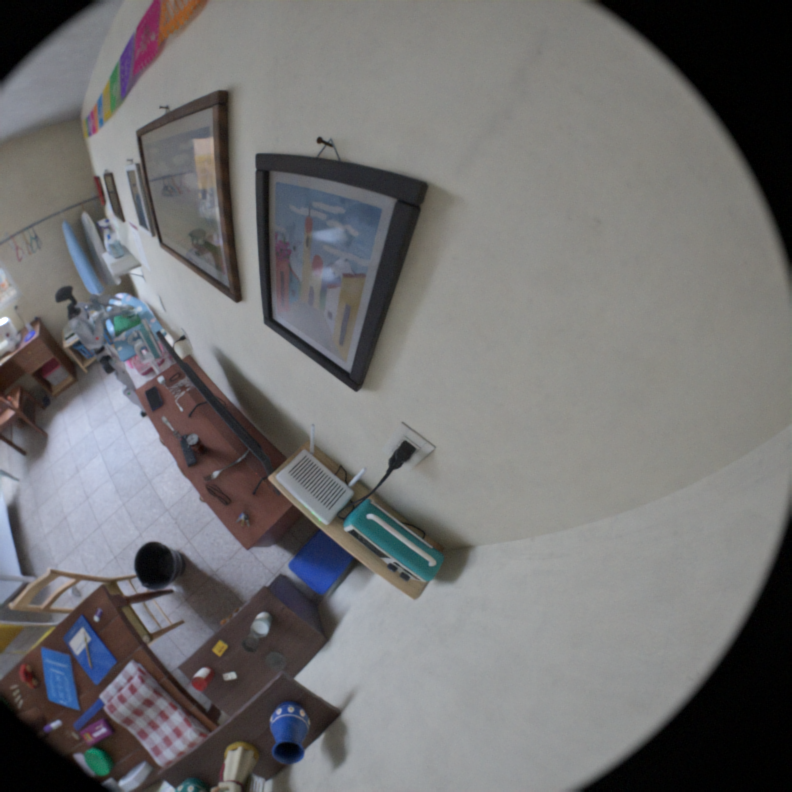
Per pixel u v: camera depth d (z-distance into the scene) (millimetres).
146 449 1667
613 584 131
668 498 124
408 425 379
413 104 120
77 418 1629
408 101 120
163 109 252
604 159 69
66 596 785
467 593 359
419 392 322
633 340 118
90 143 727
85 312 1065
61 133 615
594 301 130
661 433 122
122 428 1712
